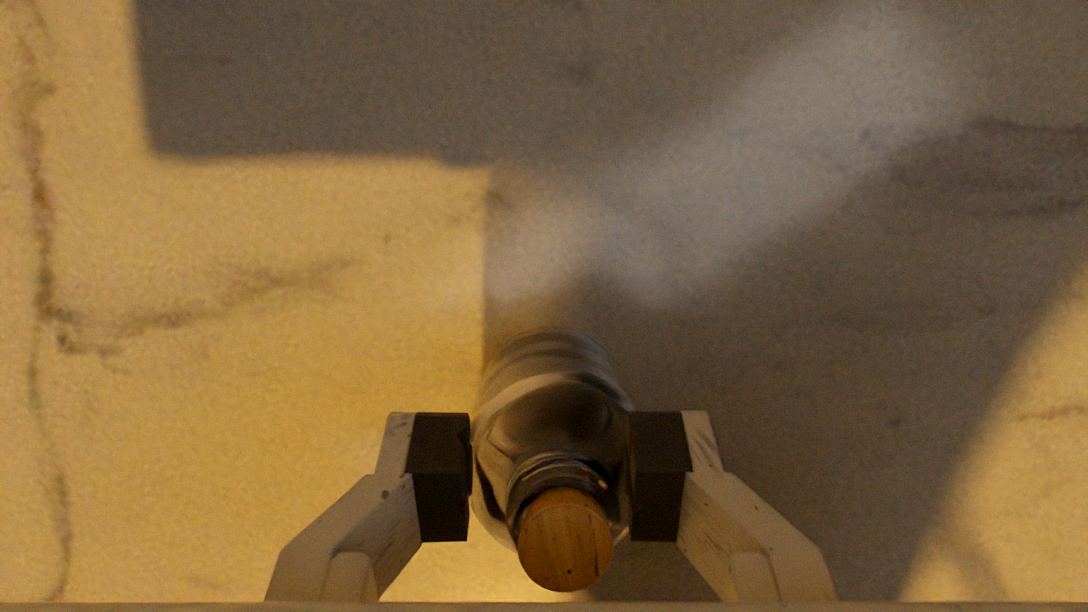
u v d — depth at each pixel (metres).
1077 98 0.216
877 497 0.232
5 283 0.225
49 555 0.236
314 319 0.226
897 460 0.230
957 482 0.231
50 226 0.222
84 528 0.235
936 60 0.214
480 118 0.217
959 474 0.230
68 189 0.221
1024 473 0.230
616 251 0.222
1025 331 0.225
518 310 0.225
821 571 0.114
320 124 0.218
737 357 0.226
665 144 0.218
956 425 0.228
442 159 0.219
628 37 0.214
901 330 0.225
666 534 0.142
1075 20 0.213
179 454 0.231
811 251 0.222
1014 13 0.213
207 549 0.235
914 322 0.224
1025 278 0.222
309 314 0.225
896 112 0.216
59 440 0.231
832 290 0.223
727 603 0.103
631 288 0.224
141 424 0.230
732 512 0.124
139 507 0.234
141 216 0.222
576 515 0.127
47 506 0.234
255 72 0.216
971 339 0.225
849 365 0.226
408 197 0.221
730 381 0.227
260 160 0.219
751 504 0.126
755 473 0.231
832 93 0.216
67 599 0.238
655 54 0.215
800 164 0.219
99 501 0.234
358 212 0.221
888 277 0.223
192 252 0.223
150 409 0.230
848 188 0.219
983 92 0.216
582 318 0.225
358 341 0.226
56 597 0.238
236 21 0.214
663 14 0.213
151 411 0.230
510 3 0.213
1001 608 0.101
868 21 0.213
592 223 0.221
